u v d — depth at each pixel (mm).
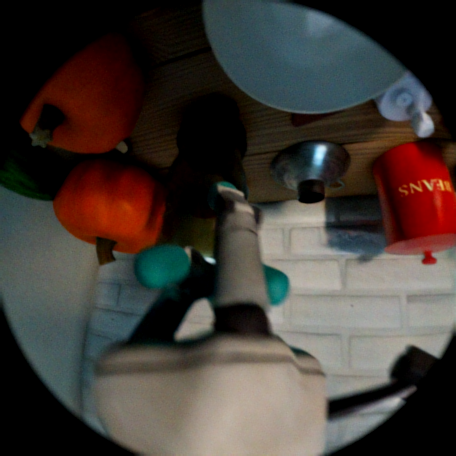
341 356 376
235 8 135
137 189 352
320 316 409
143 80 195
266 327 64
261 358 54
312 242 460
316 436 55
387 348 353
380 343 360
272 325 434
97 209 319
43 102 153
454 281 348
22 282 418
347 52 167
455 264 356
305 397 60
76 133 186
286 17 152
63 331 504
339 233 448
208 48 196
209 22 126
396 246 288
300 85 190
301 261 454
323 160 320
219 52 149
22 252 423
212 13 122
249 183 441
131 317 538
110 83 158
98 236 359
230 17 137
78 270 565
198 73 221
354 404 66
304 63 184
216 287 73
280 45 174
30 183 326
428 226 246
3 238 380
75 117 164
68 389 483
